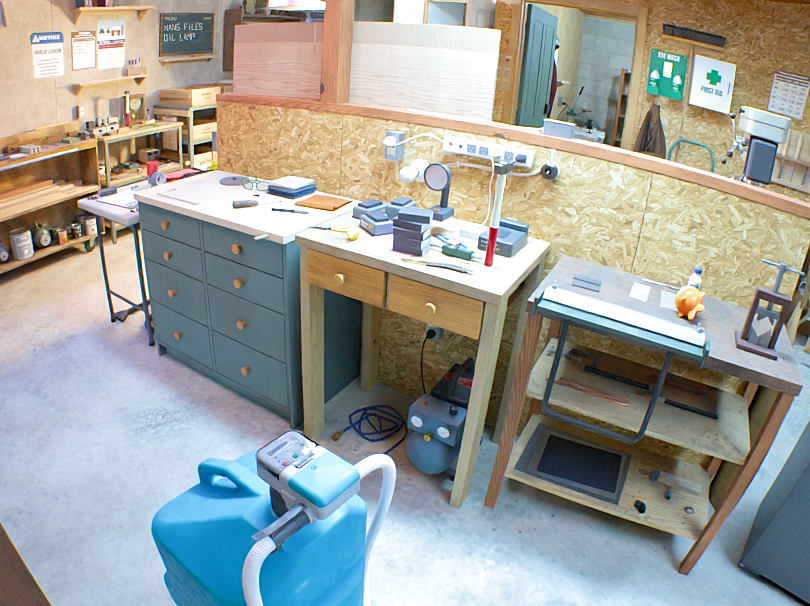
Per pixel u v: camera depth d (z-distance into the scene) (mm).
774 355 1224
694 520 1520
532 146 1746
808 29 2619
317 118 2145
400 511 1789
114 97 3868
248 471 1056
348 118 2071
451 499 1813
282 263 1824
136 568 1402
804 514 1265
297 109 2180
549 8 4522
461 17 5096
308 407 2022
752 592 1397
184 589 1025
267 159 2362
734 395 1603
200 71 4606
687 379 1692
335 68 2017
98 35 3495
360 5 6396
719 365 1232
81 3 3151
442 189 1698
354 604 1172
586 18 5864
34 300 2882
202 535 947
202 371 2420
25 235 3046
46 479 1651
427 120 1904
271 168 2368
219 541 929
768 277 1460
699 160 3354
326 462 877
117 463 1814
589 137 5065
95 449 1857
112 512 1590
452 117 1896
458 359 2216
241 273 1955
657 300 1532
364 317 2268
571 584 1502
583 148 1656
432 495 1871
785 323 1526
